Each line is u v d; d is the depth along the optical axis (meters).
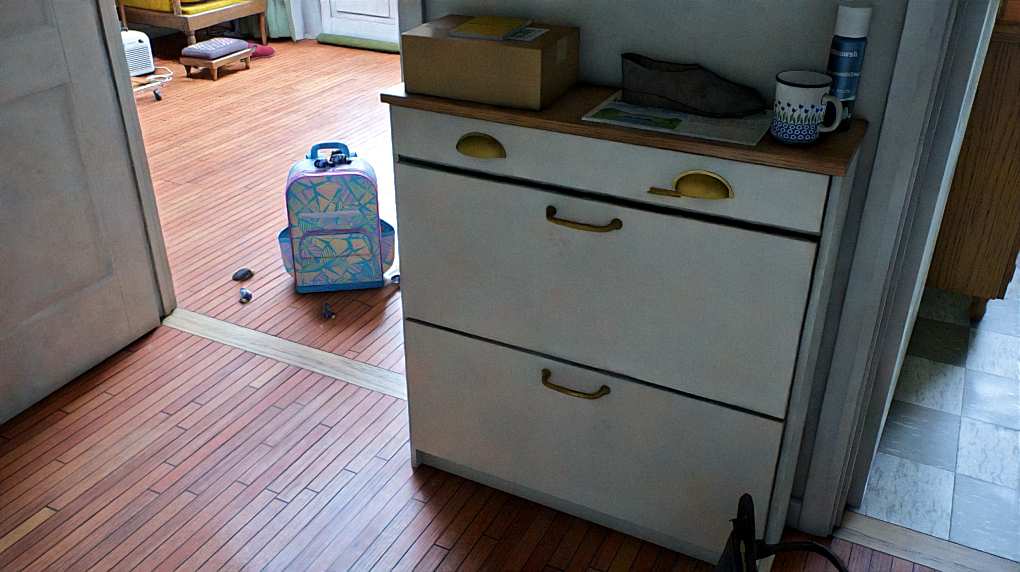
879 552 1.915
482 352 1.864
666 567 1.872
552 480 1.931
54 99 2.235
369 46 5.668
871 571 1.868
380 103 4.724
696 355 1.631
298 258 2.829
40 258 2.287
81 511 2.016
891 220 1.595
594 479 1.874
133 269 2.571
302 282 2.867
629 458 1.807
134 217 2.535
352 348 2.612
